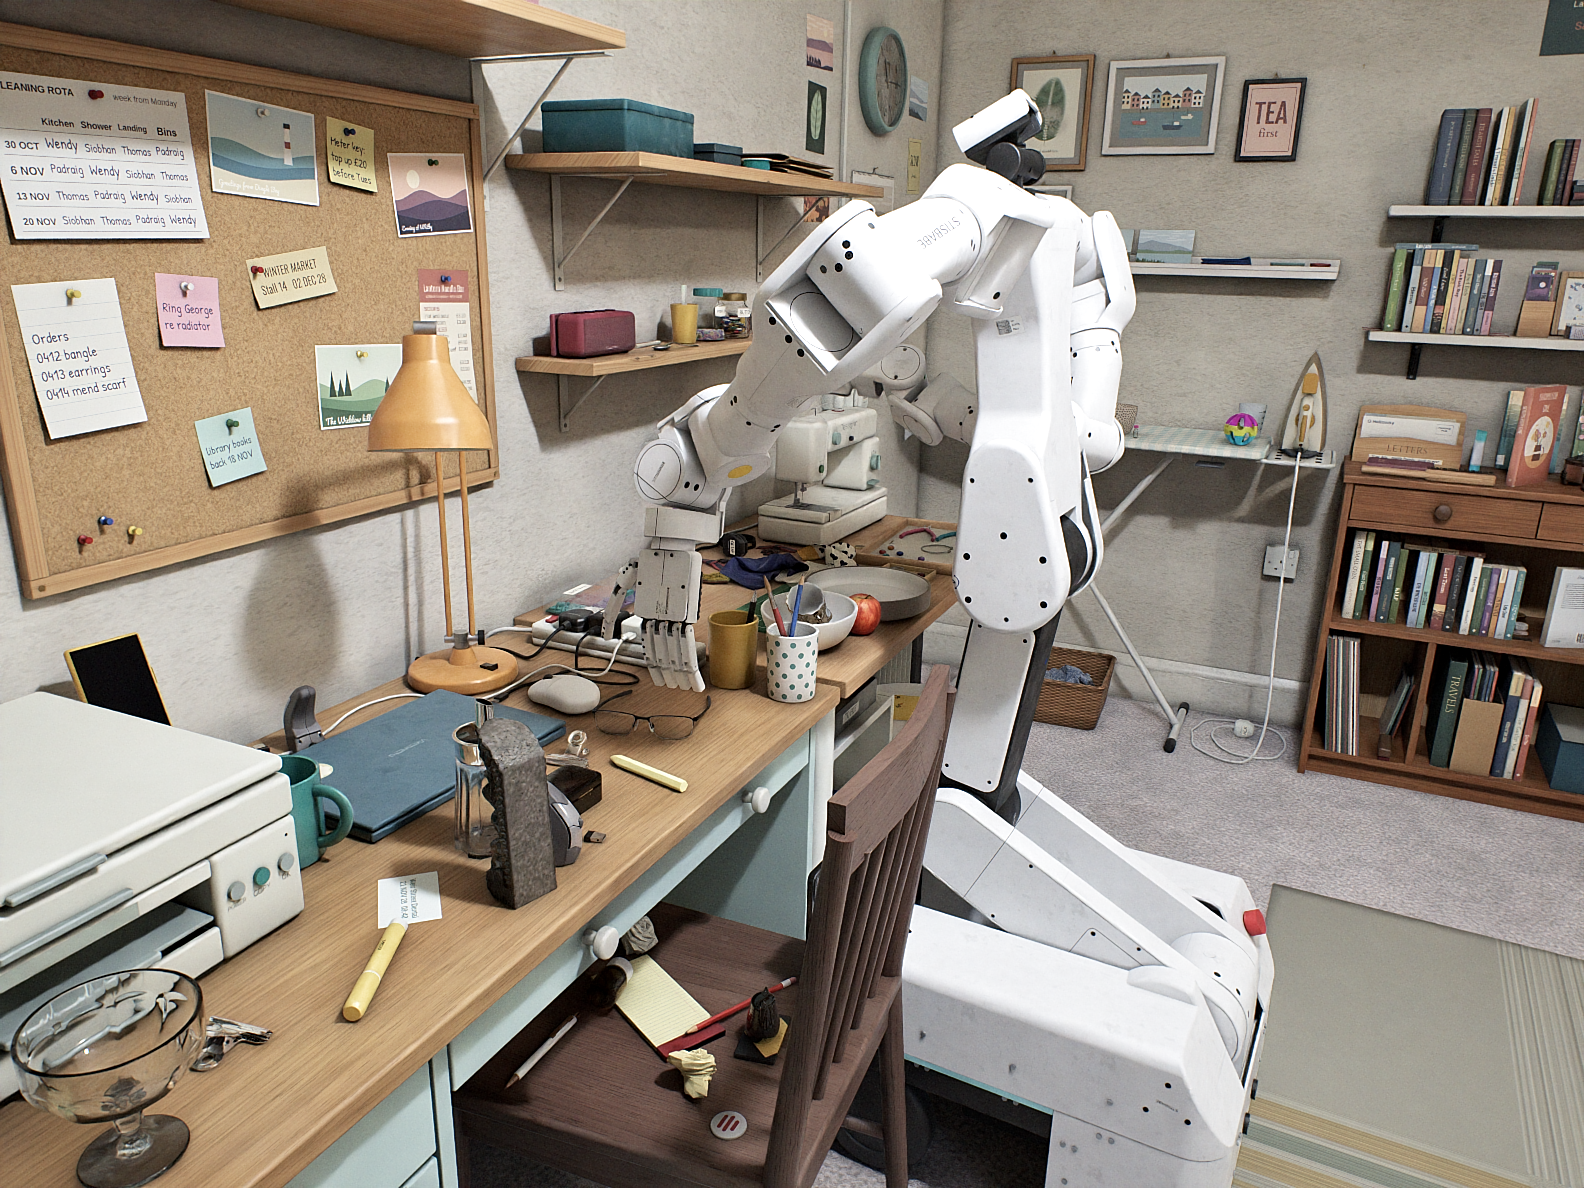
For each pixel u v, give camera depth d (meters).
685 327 2.064
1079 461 1.611
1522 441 2.664
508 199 1.708
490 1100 1.207
